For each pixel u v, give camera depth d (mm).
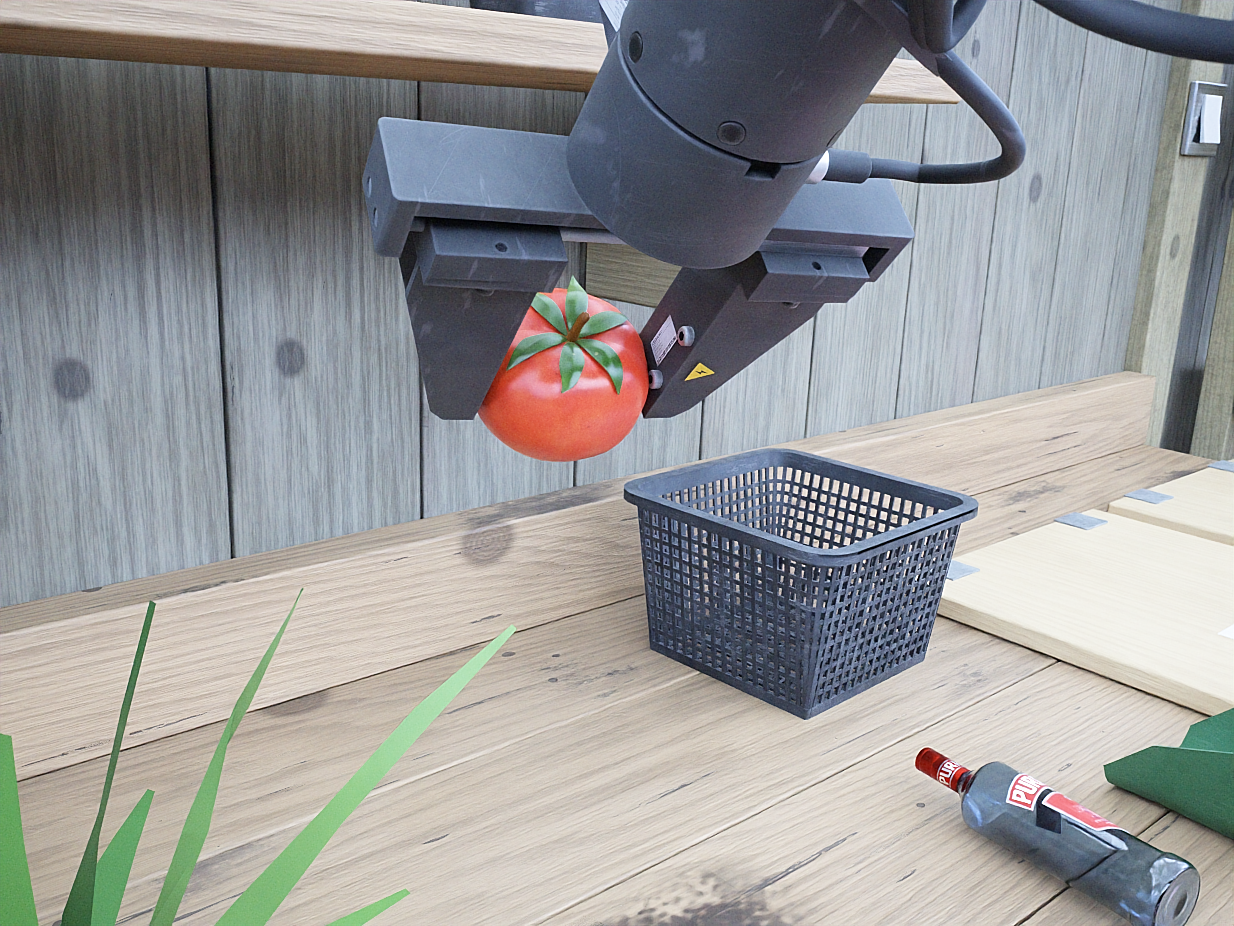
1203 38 148
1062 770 705
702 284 348
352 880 577
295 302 740
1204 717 778
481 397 350
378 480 811
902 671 829
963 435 1210
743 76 242
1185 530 1129
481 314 313
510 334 324
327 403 771
